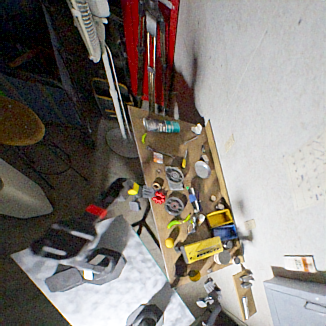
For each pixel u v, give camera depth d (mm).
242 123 766
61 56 983
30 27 1017
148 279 773
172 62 1356
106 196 438
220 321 1788
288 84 525
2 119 755
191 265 861
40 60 1088
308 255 594
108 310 665
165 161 872
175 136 937
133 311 716
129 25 1084
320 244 543
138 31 1029
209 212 991
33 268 562
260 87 628
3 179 775
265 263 835
